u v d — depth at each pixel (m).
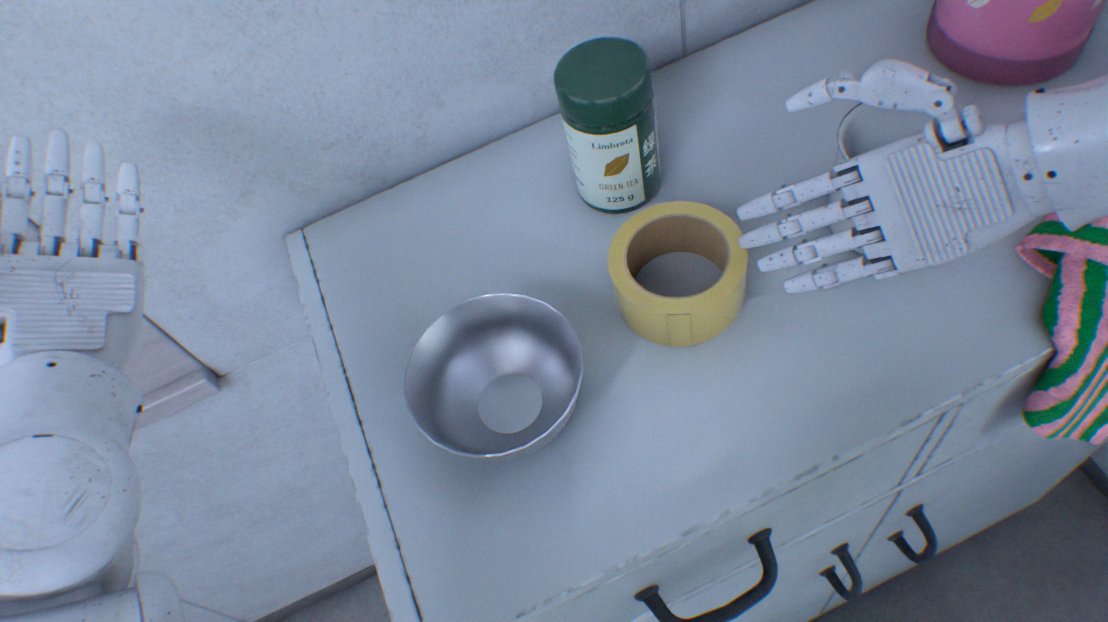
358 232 0.703
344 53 0.606
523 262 0.648
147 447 0.886
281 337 0.834
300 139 0.651
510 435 0.554
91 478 0.319
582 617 0.566
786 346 0.562
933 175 0.426
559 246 0.651
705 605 0.732
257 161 0.650
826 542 0.735
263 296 0.776
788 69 0.713
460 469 0.557
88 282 0.418
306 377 0.906
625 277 0.563
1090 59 0.653
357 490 0.564
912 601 1.257
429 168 0.734
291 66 0.596
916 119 0.560
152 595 0.309
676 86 0.728
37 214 0.604
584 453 0.546
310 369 0.898
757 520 0.552
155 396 0.808
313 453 1.040
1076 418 0.585
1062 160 0.362
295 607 1.421
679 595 0.646
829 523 0.669
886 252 0.464
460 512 0.540
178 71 0.563
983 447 0.694
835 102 0.680
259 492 1.062
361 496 0.560
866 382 0.535
